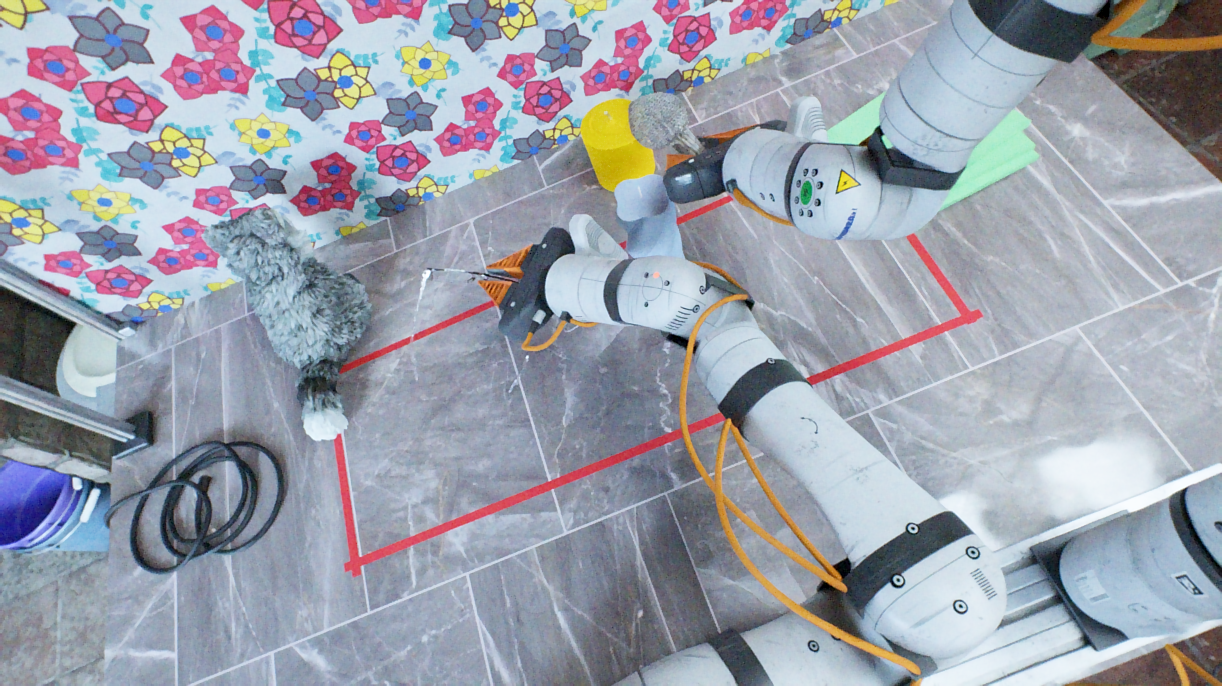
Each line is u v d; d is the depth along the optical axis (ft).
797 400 1.680
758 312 2.909
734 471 2.633
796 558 1.470
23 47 2.370
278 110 2.887
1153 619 1.795
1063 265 2.714
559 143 3.573
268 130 2.951
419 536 2.790
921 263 2.848
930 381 2.625
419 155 3.335
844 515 1.466
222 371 3.395
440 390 3.076
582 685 2.415
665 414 2.796
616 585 2.540
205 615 2.839
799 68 3.461
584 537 2.645
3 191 2.786
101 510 6.128
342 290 3.288
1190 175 2.766
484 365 3.085
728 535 1.473
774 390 1.710
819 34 3.534
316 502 2.961
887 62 3.357
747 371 1.762
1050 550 2.158
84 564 6.568
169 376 3.454
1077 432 2.433
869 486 1.487
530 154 3.570
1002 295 2.713
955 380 2.606
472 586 2.654
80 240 3.103
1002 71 1.214
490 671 2.502
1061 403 2.488
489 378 3.049
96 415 3.112
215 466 3.155
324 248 3.615
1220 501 1.340
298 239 2.969
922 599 1.325
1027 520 2.344
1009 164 2.896
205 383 3.384
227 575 2.898
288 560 2.868
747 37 3.393
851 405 2.649
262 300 3.011
